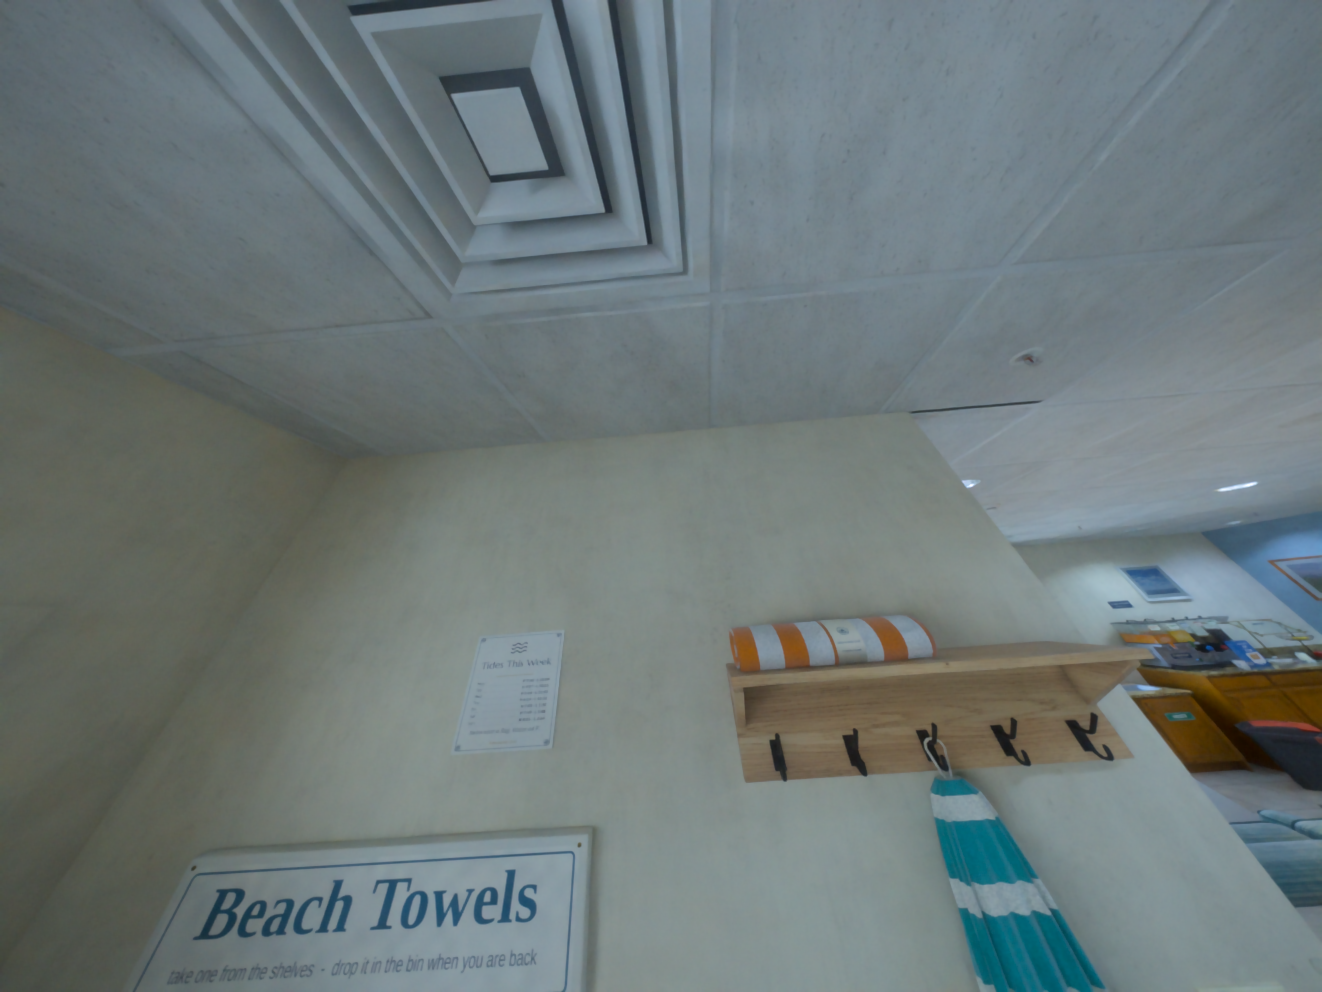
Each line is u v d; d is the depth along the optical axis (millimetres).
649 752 670
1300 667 3193
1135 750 625
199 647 820
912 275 708
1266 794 2569
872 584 842
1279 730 2732
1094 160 541
